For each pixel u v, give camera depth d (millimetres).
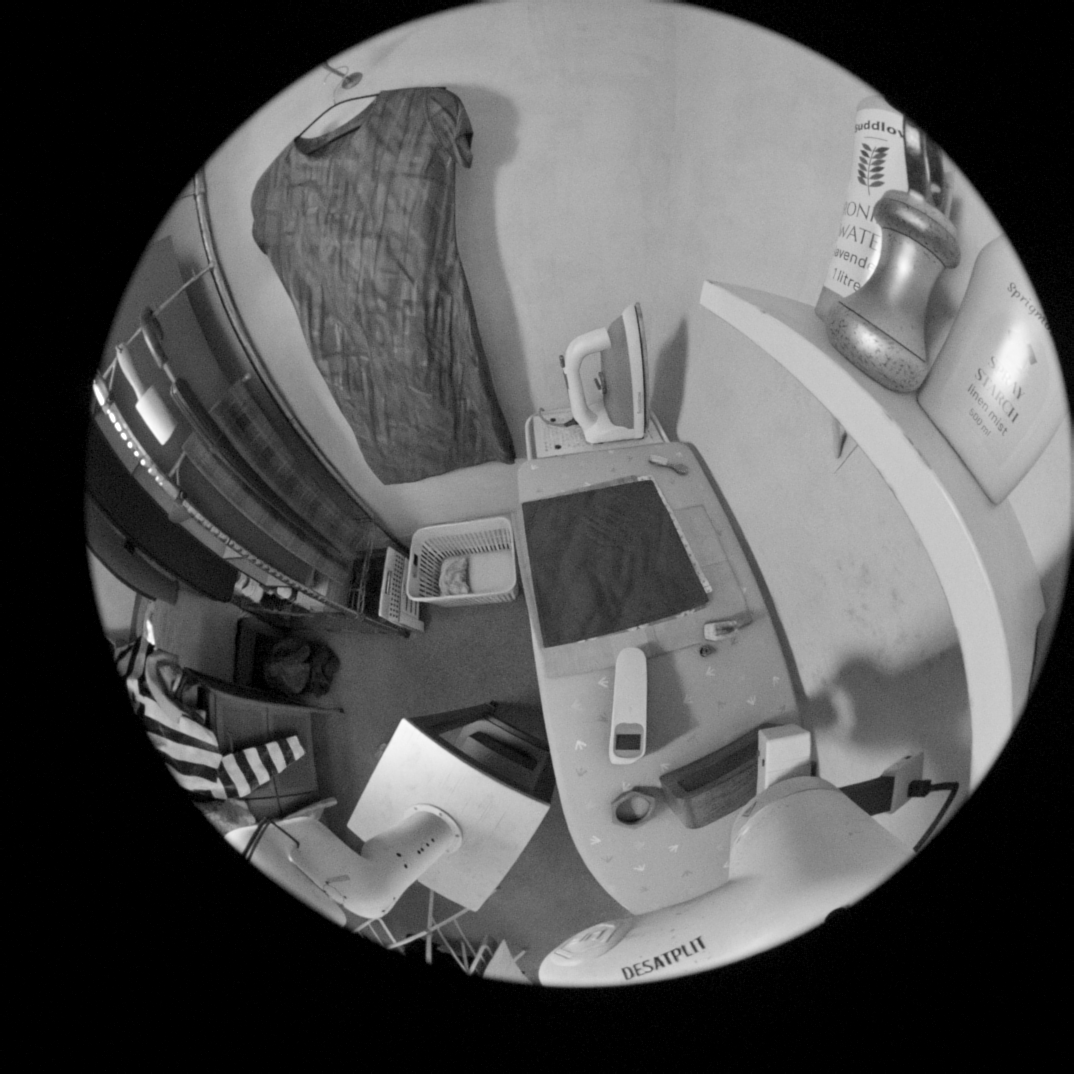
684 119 205
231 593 379
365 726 752
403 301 406
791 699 259
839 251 96
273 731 376
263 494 387
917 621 126
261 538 426
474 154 263
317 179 146
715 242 330
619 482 489
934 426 70
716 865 115
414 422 656
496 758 567
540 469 510
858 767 126
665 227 443
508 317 575
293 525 517
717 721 259
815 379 103
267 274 263
